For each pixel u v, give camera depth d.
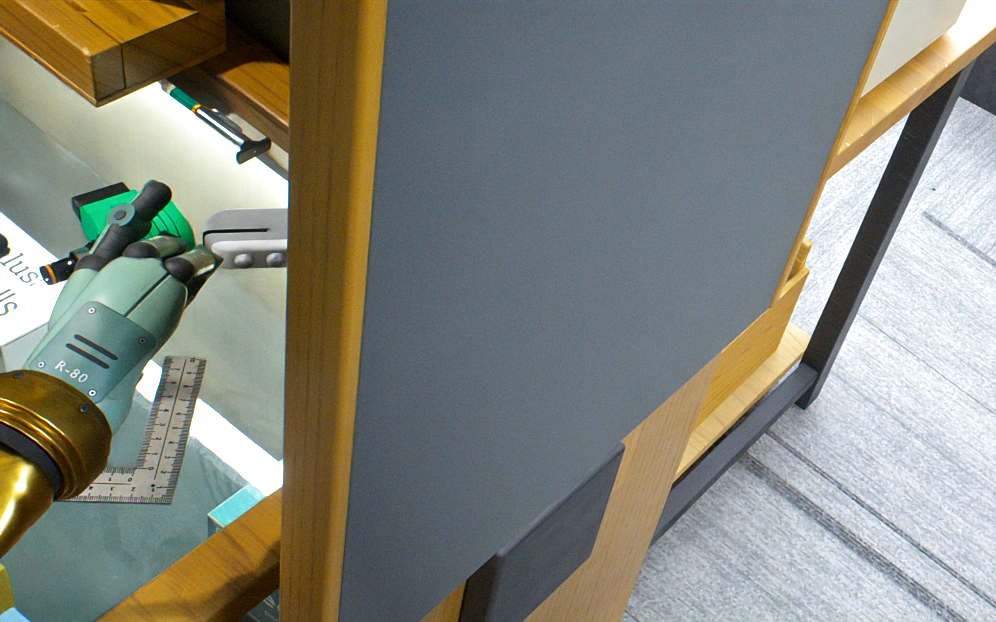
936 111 1.719
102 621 0.734
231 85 1.002
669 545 1.925
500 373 0.673
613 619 1.418
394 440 0.617
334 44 0.426
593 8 0.530
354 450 0.589
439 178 0.510
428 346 0.588
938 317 2.395
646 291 0.782
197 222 1.202
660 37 0.596
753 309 1.008
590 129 0.592
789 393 2.048
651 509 1.262
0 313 1.264
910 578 2.025
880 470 2.135
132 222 0.692
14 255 1.306
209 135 1.117
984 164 2.715
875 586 1.996
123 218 0.691
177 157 1.161
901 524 2.082
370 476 0.619
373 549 0.674
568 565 1.034
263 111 0.998
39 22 0.923
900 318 2.362
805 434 2.131
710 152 0.733
